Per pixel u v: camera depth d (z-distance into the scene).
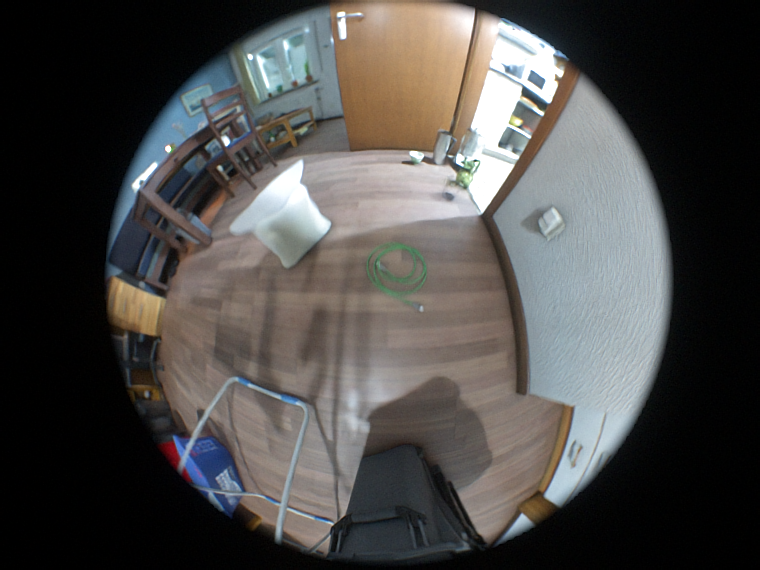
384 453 0.279
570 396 0.142
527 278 0.402
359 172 0.787
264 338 0.428
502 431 0.293
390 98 0.537
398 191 0.704
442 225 0.618
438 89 0.443
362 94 0.499
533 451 0.203
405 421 0.344
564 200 0.206
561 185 0.199
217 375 0.333
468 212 0.661
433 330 0.457
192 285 0.495
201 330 0.400
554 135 0.141
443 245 0.577
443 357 0.424
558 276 0.269
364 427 0.334
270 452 0.238
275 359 0.403
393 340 0.446
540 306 0.337
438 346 0.438
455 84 0.382
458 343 0.439
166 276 0.520
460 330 0.455
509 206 0.454
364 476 0.191
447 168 0.838
